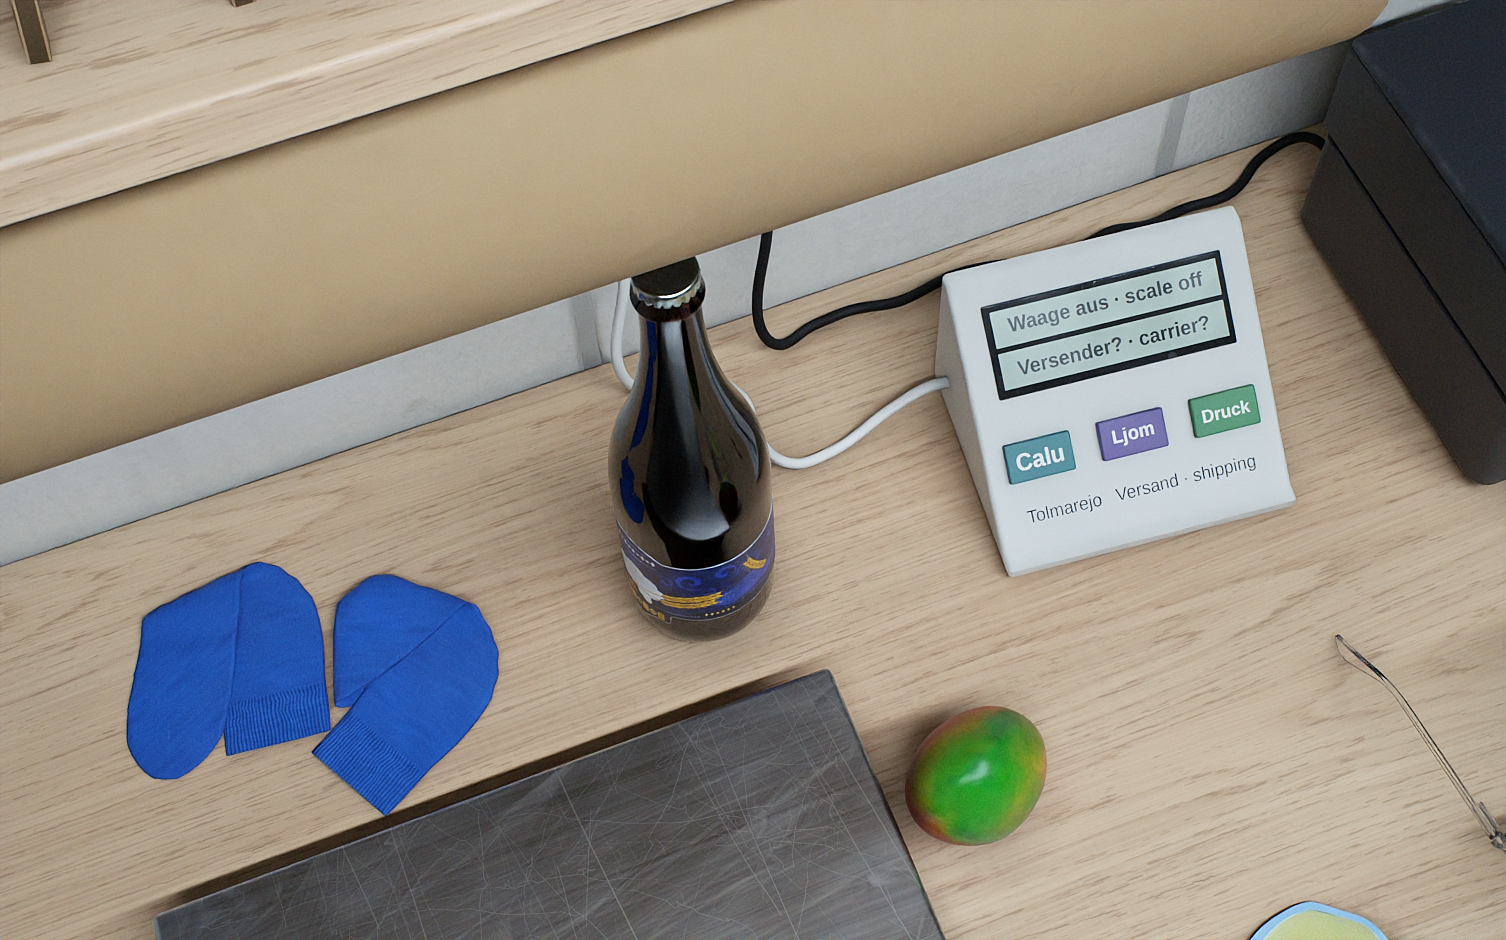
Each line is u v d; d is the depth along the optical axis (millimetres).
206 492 1132
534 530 1107
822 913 943
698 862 958
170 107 434
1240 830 1006
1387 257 1095
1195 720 1036
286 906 955
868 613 1074
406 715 1051
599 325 1137
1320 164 1135
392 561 1100
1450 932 976
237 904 956
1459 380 1064
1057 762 1027
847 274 1188
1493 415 1042
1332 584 1072
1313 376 1138
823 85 641
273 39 443
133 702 1061
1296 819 1008
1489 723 1030
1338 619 1062
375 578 1083
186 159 446
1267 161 1216
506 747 1043
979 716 967
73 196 443
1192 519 1083
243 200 604
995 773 939
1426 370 1094
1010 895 993
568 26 455
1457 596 1066
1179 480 1083
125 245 599
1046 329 1063
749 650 1065
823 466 1120
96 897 1011
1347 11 702
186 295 611
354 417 1125
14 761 1049
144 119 433
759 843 962
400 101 455
